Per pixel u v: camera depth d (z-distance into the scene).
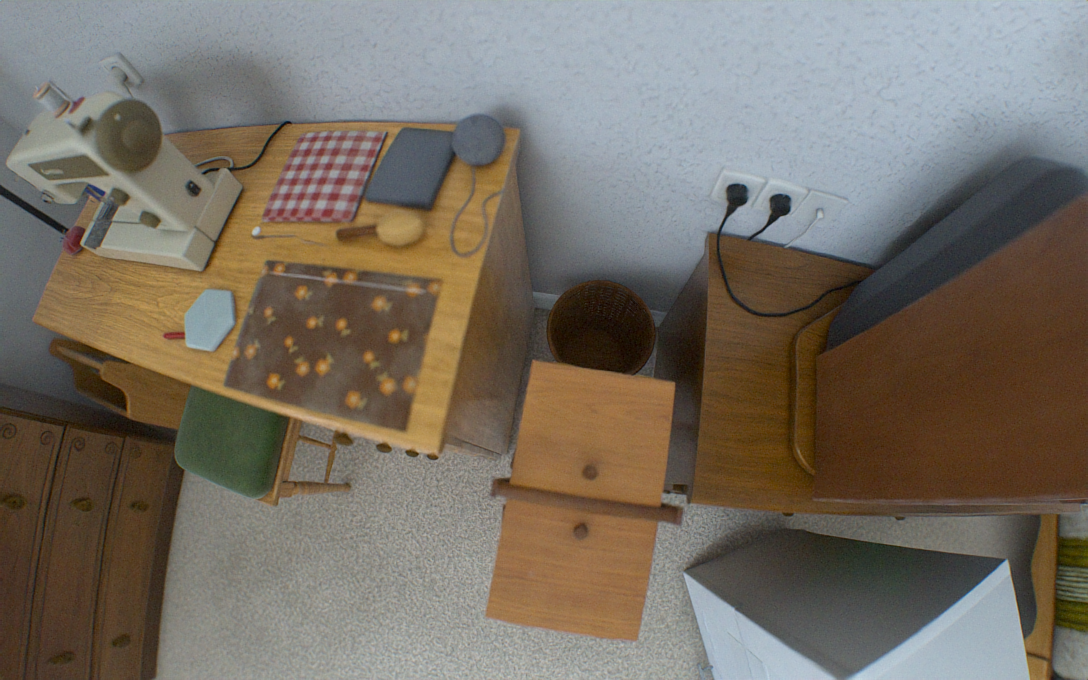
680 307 1.037
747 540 1.100
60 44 0.434
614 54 0.486
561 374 0.689
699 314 0.849
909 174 0.524
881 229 0.666
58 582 0.635
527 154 0.708
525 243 0.966
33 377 0.836
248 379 0.507
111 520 0.843
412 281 0.547
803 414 0.646
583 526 0.588
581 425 0.662
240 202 0.610
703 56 0.459
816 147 0.544
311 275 0.555
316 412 0.493
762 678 0.609
